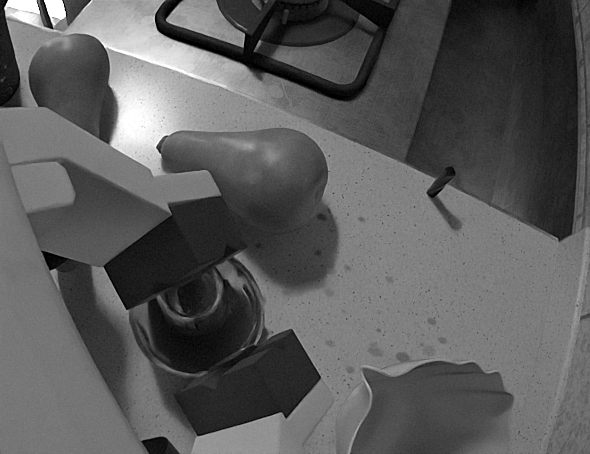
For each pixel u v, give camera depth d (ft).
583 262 1.069
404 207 1.204
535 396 1.029
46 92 0.992
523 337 1.132
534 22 2.064
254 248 1.114
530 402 1.038
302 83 1.427
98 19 1.421
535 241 1.233
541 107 1.707
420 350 1.086
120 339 0.999
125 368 0.979
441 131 2.026
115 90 1.204
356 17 1.555
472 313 1.135
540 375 1.053
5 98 1.124
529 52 2.034
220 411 0.231
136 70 1.234
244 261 1.100
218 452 0.219
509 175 1.840
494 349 1.111
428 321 1.113
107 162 0.194
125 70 1.229
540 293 1.182
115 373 0.972
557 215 1.314
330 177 1.202
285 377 0.232
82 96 1.023
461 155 2.000
